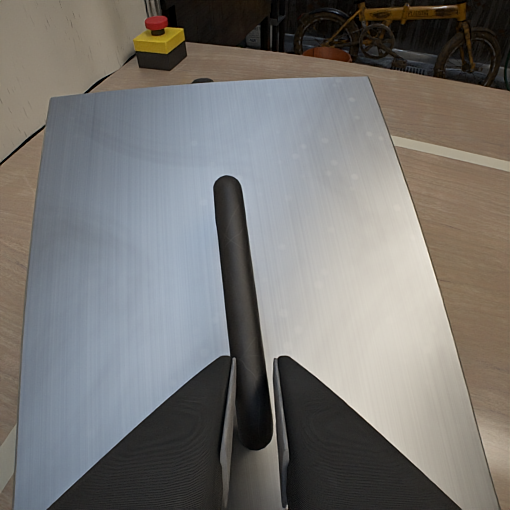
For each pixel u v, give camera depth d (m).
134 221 0.180
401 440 0.147
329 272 0.174
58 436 0.143
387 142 0.204
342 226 0.183
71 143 0.196
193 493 0.064
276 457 0.144
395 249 0.180
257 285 0.170
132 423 0.146
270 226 0.182
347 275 0.174
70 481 0.137
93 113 0.205
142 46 0.674
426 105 0.600
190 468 0.070
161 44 0.659
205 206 0.184
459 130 0.555
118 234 0.177
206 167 0.193
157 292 0.167
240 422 0.117
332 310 0.167
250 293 0.131
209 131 0.202
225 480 0.079
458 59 2.380
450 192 0.469
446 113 0.585
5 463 0.287
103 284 0.168
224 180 0.148
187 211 0.183
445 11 1.864
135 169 0.191
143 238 0.177
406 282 0.174
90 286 0.167
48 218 0.179
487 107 0.596
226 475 0.078
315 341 0.162
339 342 0.162
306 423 0.085
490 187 0.474
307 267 0.175
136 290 0.167
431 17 1.907
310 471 0.070
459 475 0.143
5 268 0.413
